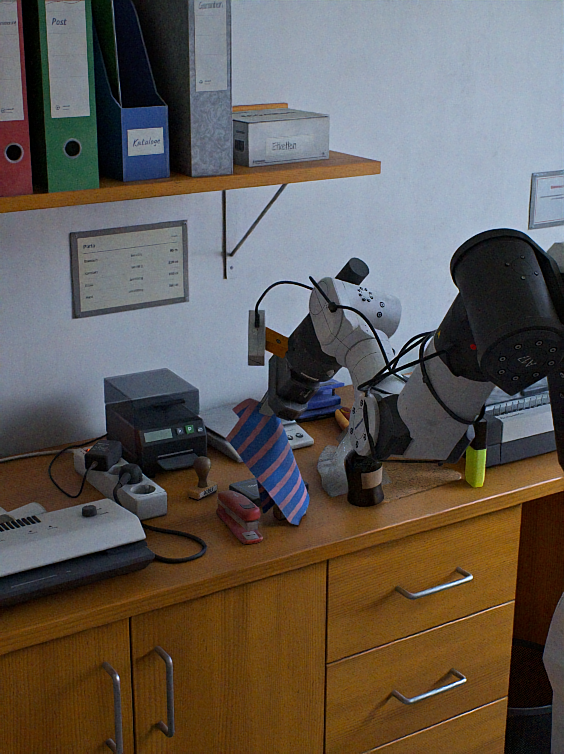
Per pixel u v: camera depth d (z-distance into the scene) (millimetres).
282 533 1931
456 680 2175
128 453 2171
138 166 1919
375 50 2432
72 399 2286
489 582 2151
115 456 2073
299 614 1933
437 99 2547
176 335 2368
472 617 2152
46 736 1741
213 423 2292
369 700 2071
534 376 1297
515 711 2428
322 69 2379
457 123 2593
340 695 2031
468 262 1324
